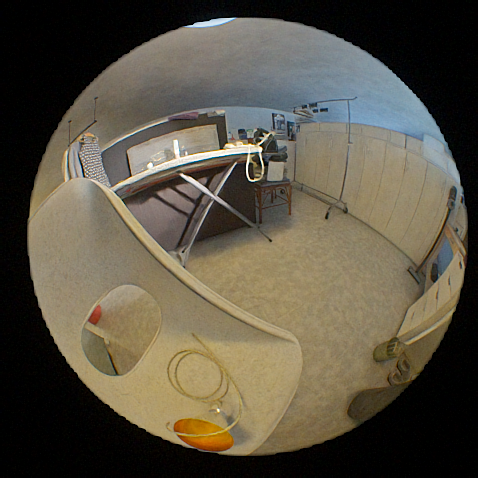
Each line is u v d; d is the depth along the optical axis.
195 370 0.168
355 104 0.918
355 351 0.385
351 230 1.307
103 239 0.161
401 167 0.602
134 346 0.451
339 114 1.712
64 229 0.071
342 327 0.546
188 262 1.122
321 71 0.445
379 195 1.056
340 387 0.231
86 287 0.116
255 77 0.849
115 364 0.251
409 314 0.310
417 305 0.269
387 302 0.539
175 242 1.213
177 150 0.567
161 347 0.198
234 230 1.474
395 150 0.575
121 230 0.166
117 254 0.187
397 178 0.717
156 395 0.080
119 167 0.884
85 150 0.316
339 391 0.210
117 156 0.795
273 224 1.514
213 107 1.905
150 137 0.894
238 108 2.098
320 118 2.488
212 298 0.198
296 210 1.765
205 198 1.105
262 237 1.336
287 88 1.115
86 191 0.112
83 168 0.409
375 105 0.582
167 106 1.218
